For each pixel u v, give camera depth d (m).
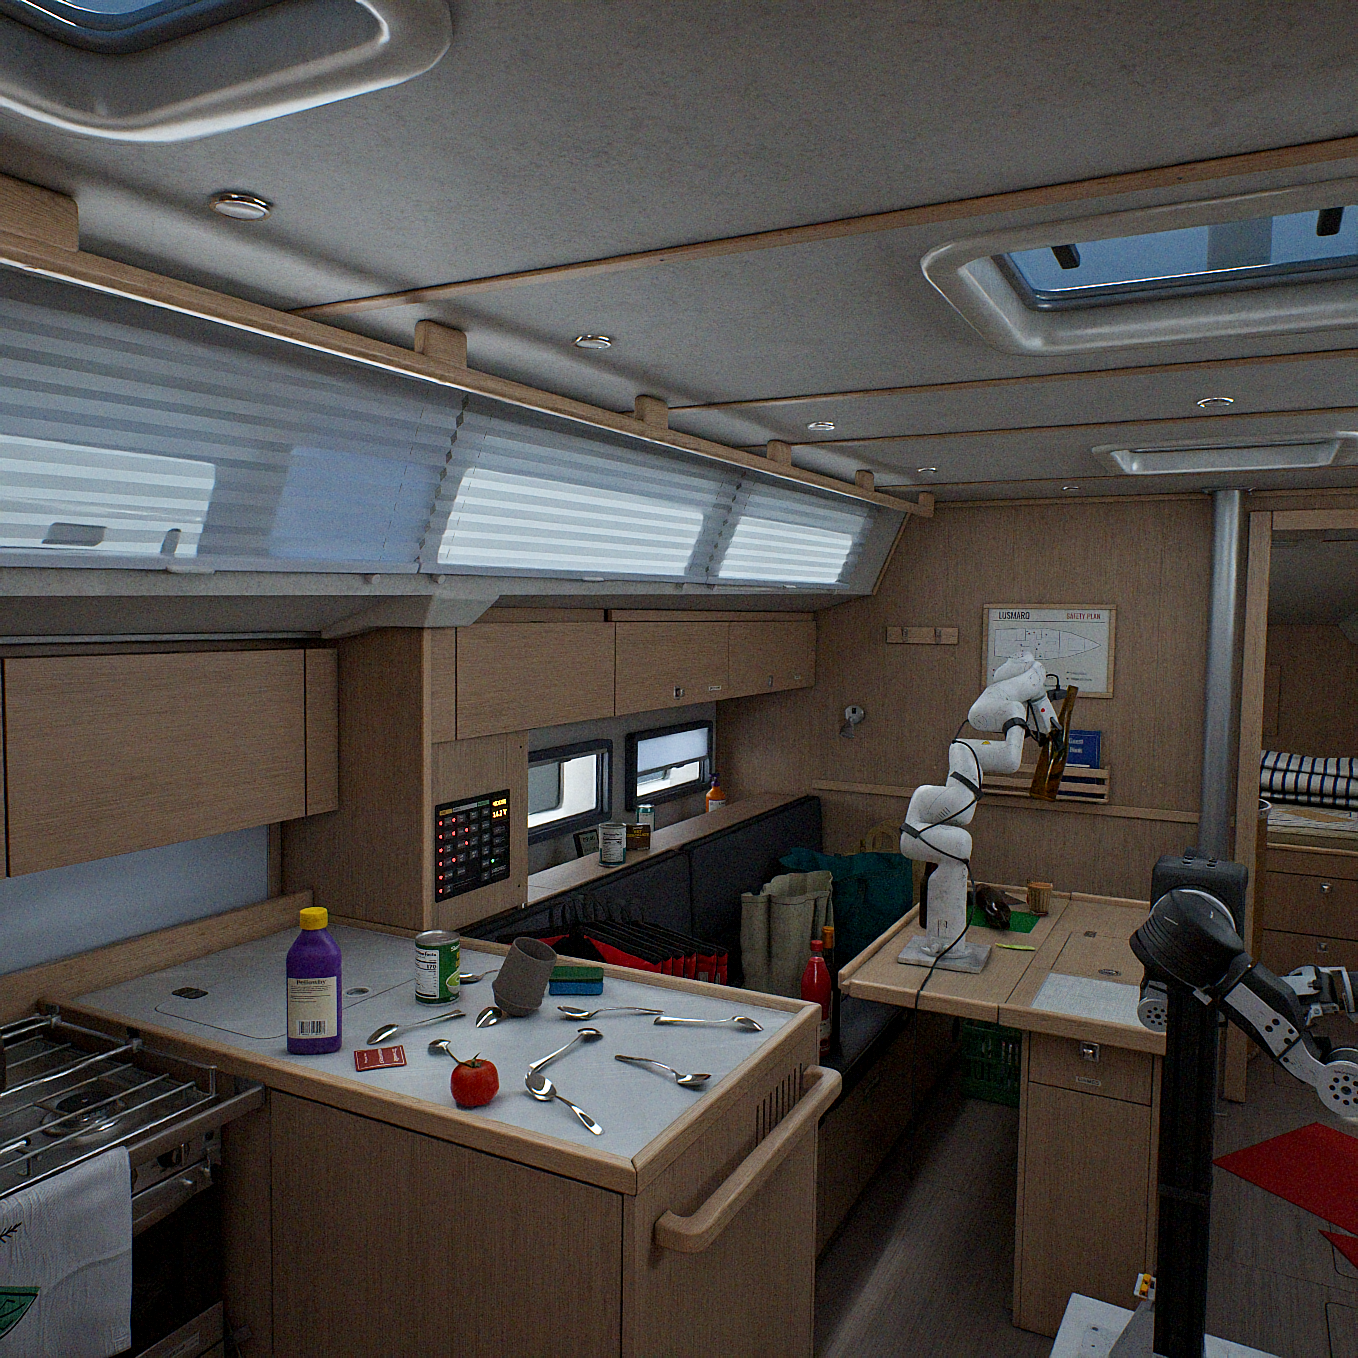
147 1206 1.471
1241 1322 2.439
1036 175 1.007
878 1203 2.913
